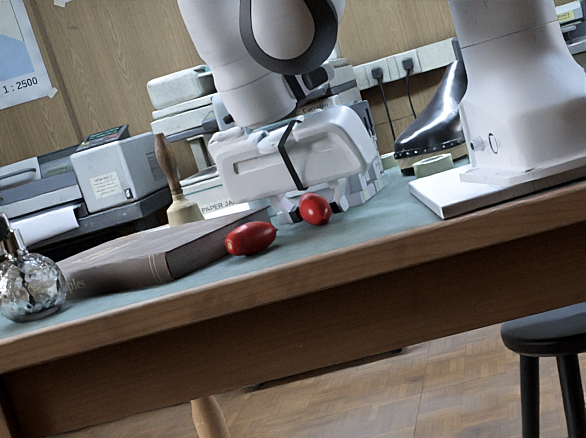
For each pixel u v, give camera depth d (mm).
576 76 1043
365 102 1411
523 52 1063
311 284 1017
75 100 4003
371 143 1191
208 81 3407
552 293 1062
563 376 1594
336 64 3447
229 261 1157
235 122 1175
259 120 1154
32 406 1149
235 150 1219
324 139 1174
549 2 1080
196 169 4023
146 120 3995
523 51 1063
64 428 1151
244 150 1214
